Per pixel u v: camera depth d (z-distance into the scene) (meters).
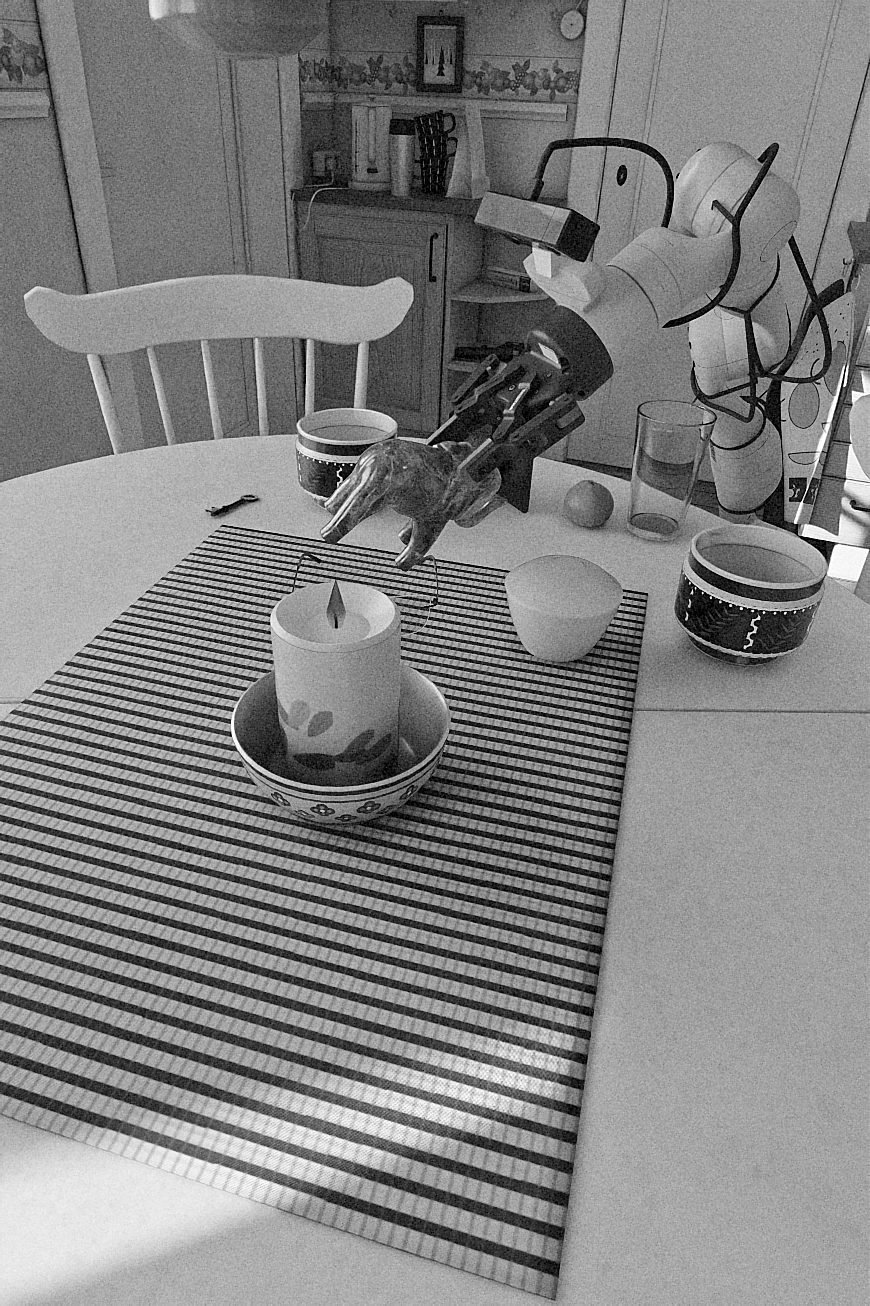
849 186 2.460
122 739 0.672
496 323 3.025
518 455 0.675
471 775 0.652
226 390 2.943
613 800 0.633
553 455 3.223
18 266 1.811
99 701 0.710
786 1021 0.489
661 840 0.604
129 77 2.189
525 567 0.771
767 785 0.656
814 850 0.601
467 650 0.795
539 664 0.779
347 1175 0.410
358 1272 0.378
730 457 1.106
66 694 0.716
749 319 0.824
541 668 0.774
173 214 2.474
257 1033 0.469
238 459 1.170
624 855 0.591
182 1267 0.377
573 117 2.631
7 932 0.518
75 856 0.571
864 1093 0.455
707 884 0.572
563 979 0.505
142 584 0.878
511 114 2.676
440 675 0.760
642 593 0.895
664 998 0.499
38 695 0.714
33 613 0.824
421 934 0.529
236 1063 0.455
